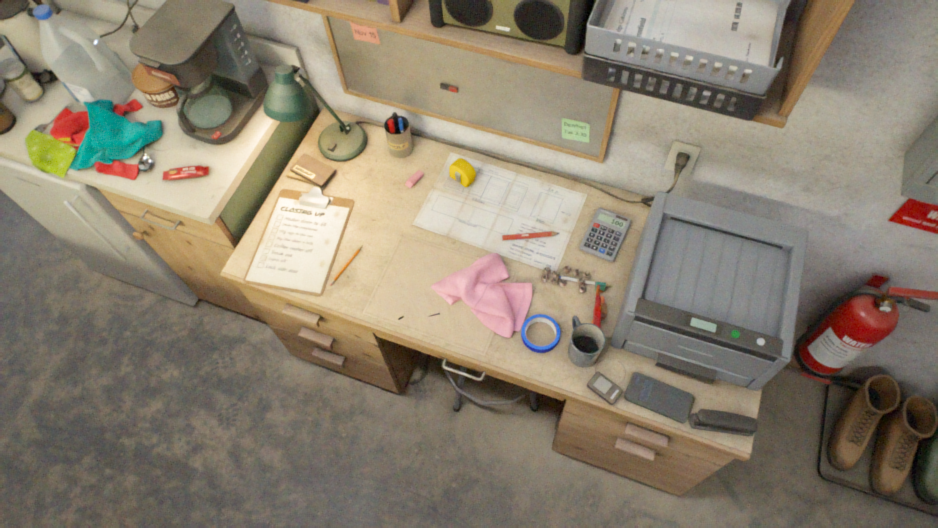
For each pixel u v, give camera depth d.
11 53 2.048
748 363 1.498
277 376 2.466
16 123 1.910
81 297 2.653
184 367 2.495
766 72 1.058
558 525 2.185
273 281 1.799
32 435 2.391
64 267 2.723
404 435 2.344
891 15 1.200
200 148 1.843
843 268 1.856
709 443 1.558
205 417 2.400
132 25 1.899
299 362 2.489
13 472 2.329
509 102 1.754
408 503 2.234
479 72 1.698
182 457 2.334
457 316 1.735
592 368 1.656
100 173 1.813
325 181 1.933
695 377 1.593
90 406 2.435
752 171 1.662
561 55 1.253
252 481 2.286
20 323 2.607
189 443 2.357
